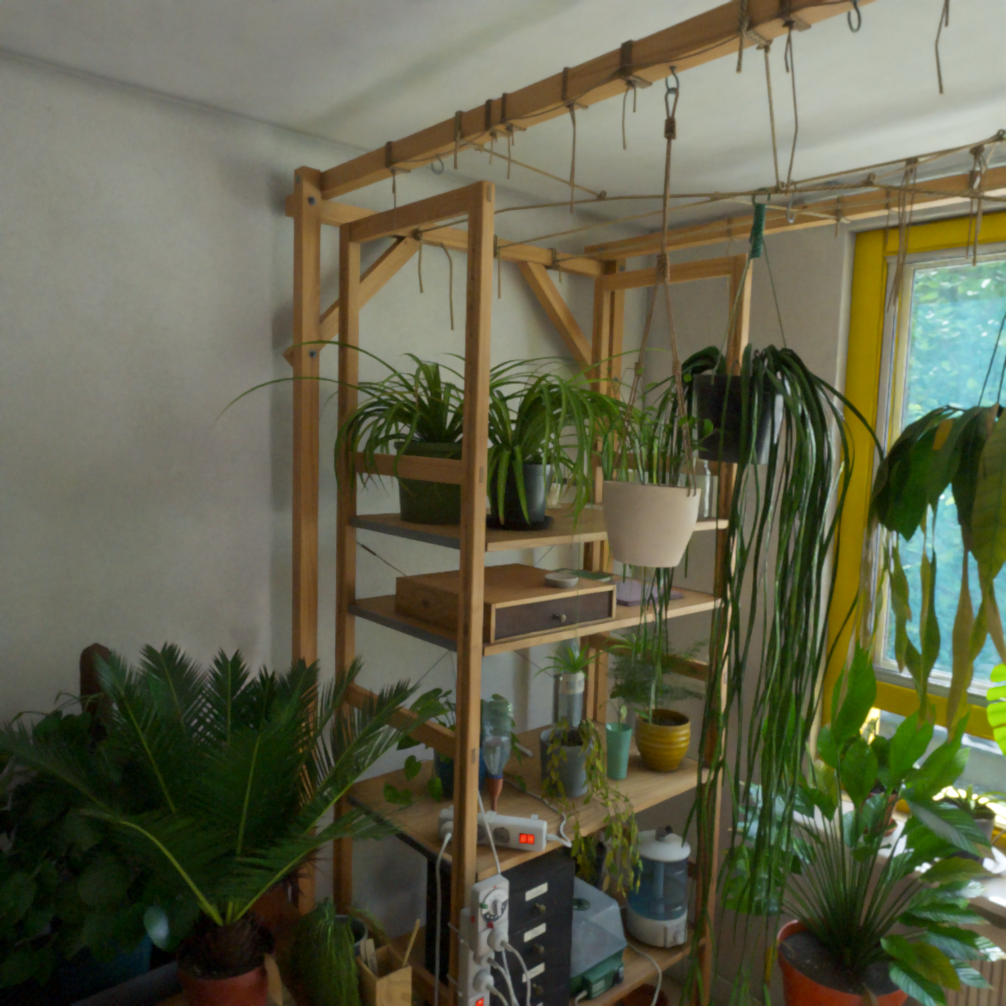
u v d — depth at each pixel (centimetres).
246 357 187.7
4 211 154.5
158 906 152.7
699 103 166.0
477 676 156.5
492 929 153.6
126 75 160.8
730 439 132.4
